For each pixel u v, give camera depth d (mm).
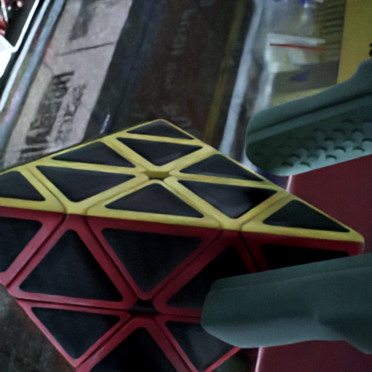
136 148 212
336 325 141
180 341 192
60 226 167
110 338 192
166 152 211
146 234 168
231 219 171
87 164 195
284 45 340
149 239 169
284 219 174
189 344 192
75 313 186
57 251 172
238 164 209
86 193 175
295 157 189
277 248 170
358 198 312
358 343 147
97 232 168
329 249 170
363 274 140
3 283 180
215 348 193
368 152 180
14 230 168
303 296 149
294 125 180
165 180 190
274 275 159
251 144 190
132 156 205
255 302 159
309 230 170
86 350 195
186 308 183
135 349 194
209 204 178
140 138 222
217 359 196
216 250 171
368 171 317
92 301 183
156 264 174
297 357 289
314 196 325
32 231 168
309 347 288
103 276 177
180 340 191
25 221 166
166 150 213
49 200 169
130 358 197
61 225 167
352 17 421
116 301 182
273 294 156
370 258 142
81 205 168
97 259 173
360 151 180
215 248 170
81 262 174
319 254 171
